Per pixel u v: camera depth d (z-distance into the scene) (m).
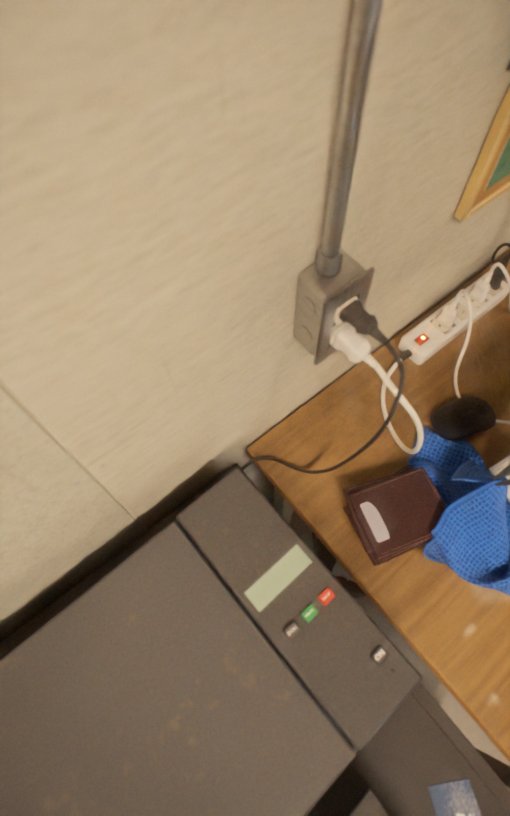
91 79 0.234
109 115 0.251
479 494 0.589
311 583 0.537
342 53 0.324
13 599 0.588
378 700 0.487
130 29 0.231
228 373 0.539
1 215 0.251
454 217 0.652
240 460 0.782
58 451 0.432
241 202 0.362
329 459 0.729
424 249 0.662
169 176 0.303
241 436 0.707
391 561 0.663
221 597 0.530
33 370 0.344
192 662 0.501
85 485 0.507
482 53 0.431
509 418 0.762
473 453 0.713
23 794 0.455
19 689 0.490
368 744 0.593
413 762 0.585
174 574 0.541
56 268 0.296
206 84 0.275
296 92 0.322
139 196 0.299
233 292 0.436
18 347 0.320
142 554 0.550
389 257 0.605
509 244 0.778
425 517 0.634
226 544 0.555
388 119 0.407
